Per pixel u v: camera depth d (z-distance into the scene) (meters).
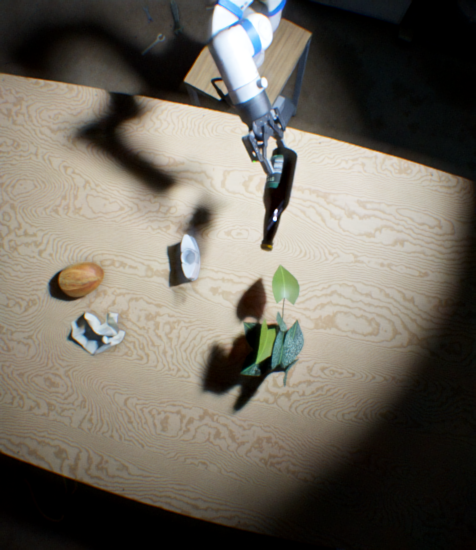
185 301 1.141
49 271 1.146
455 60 2.134
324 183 1.162
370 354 1.132
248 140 0.767
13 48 2.141
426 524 1.099
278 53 1.394
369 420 1.120
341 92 2.118
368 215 1.156
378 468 1.111
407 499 1.104
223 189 1.161
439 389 1.125
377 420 1.120
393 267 1.147
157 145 1.169
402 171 1.165
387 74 2.126
